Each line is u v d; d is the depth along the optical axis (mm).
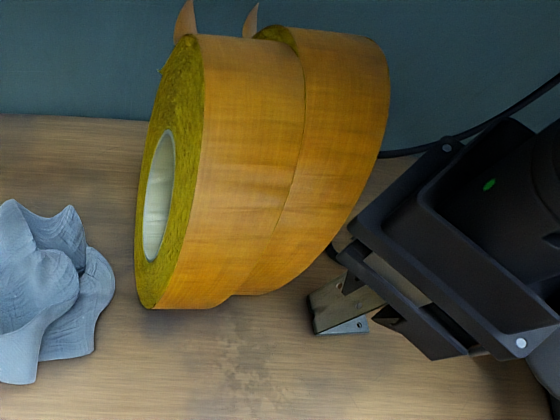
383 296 133
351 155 103
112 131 251
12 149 245
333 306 201
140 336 219
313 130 99
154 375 215
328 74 94
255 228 114
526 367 226
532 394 222
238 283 141
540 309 88
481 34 170
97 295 203
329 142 101
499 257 90
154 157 160
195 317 223
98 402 210
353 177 108
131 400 211
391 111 230
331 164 105
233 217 111
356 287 166
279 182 103
